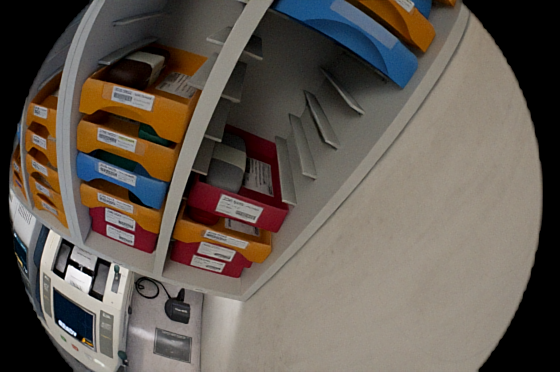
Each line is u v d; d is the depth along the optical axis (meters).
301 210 0.397
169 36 0.373
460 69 0.177
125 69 0.244
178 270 0.486
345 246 0.307
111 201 0.331
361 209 0.302
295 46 0.418
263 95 0.488
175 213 0.334
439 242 0.181
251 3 0.166
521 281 0.067
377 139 0.274
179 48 0.397
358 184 0.322
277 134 0.553
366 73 0.329
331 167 0.354
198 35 0.384
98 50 0.196
